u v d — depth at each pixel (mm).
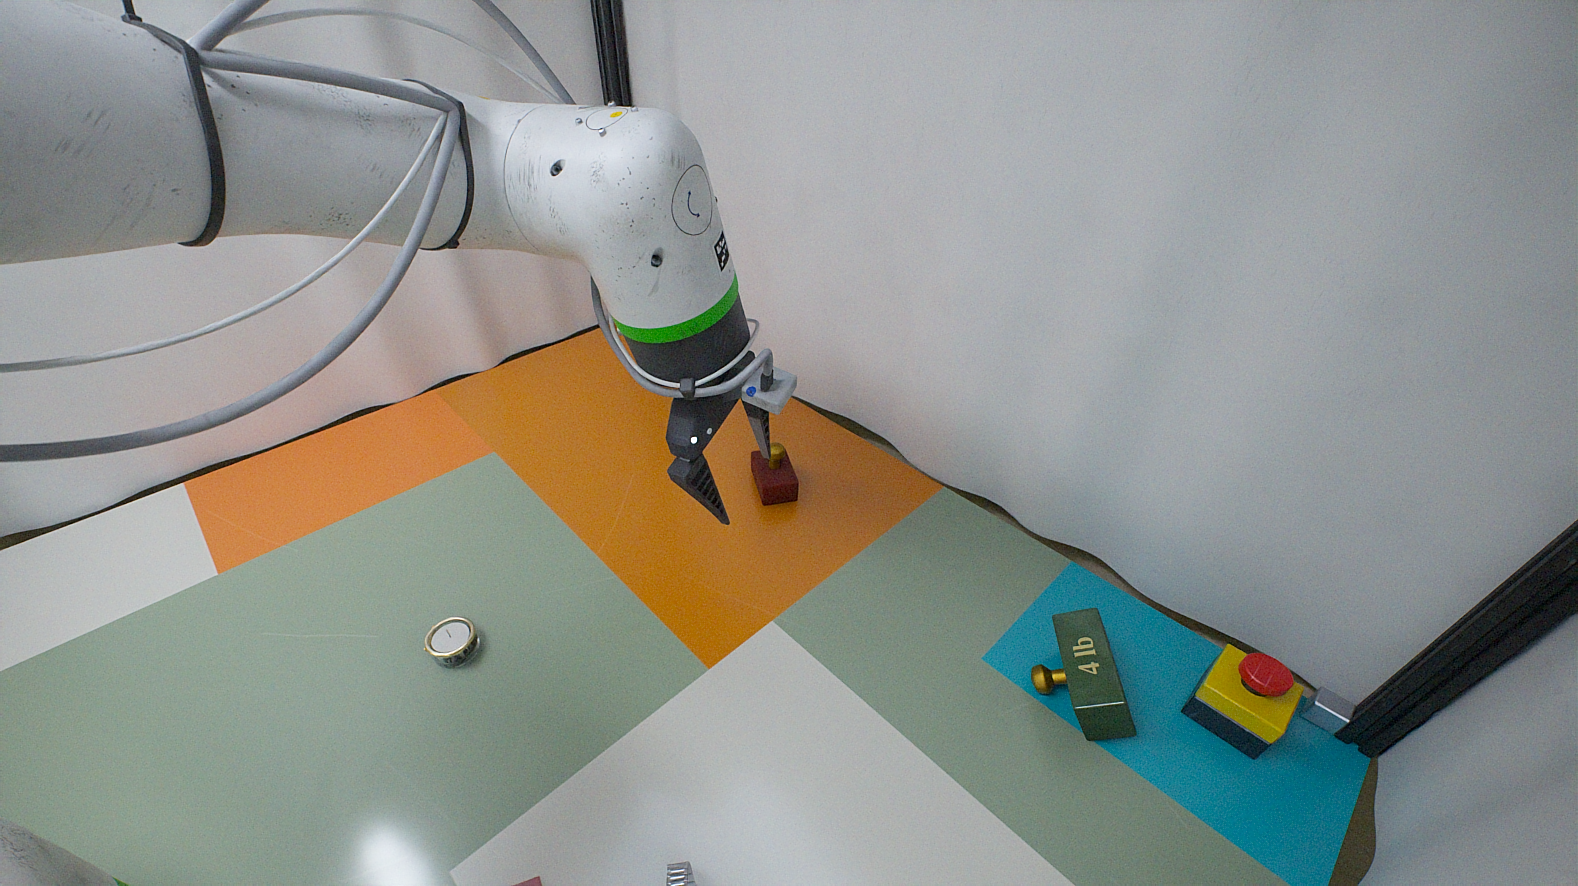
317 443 963
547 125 414
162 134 289
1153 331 627
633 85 1028
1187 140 534
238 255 830
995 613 735
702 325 475
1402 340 499
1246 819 567
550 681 664
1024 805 574
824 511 861
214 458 921
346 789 579
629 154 383
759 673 673
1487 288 456
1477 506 511
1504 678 503
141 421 841
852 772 595
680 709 642
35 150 254
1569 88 392
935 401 854
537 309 1151
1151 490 708
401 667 675
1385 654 600
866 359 939
